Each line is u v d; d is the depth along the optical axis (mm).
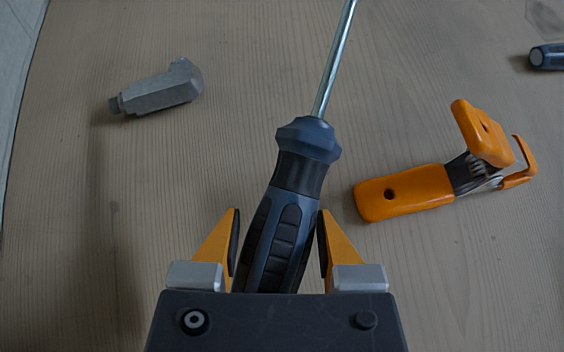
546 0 393
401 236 258
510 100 316
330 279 128
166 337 92
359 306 105
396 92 306
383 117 295
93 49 301
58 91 282
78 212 245
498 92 318
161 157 266
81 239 238
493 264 254
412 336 231
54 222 240
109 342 214
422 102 304
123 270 233
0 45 244
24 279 222
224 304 103
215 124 280
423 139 290
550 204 278
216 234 146
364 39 326
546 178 287
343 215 261
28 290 219
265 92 295
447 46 334
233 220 160
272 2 336
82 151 263
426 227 262
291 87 298
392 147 285
